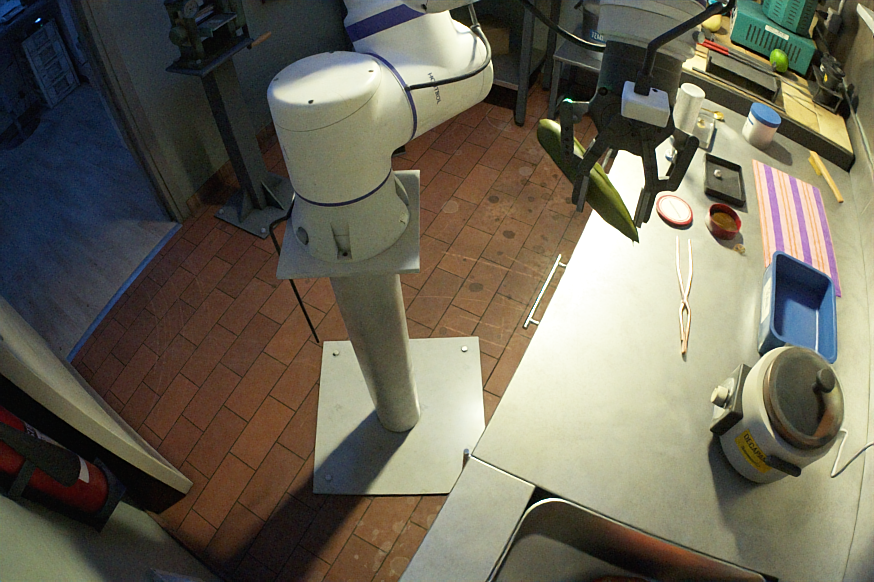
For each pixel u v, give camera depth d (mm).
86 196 2258
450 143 2318
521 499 590
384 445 1509
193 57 1387
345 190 681
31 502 598
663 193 889
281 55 2191
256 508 1395
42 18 2494
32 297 1869
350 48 2474
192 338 1740
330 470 1462
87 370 1653
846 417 614
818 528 521
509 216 2045
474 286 1852
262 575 1274
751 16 1082
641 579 629
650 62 309
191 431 1533
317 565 1302
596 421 645
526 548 727
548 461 617
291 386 1634
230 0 1354
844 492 544
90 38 1232
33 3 2303
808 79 1116
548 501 588
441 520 578
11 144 2759
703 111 1064
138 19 1360
